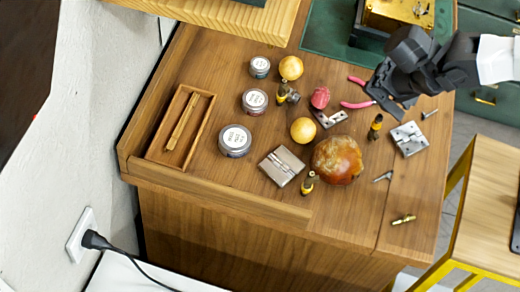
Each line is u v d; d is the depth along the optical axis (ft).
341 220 3.130
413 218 3.032
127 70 3.240
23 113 1.472
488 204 2.950
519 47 2.203
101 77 2.897
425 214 3.054
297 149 3.485
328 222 3.135
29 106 1.501
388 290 4.839
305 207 3.221
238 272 4.214
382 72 3.007
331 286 3.760
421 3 3.717
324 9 4.224
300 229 3.145
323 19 4.159
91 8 2.556
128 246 4.453
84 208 3.198
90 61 2.709
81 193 3.084
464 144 6.452
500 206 2.921
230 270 4.245
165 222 4.012
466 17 5.617
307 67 3.893
